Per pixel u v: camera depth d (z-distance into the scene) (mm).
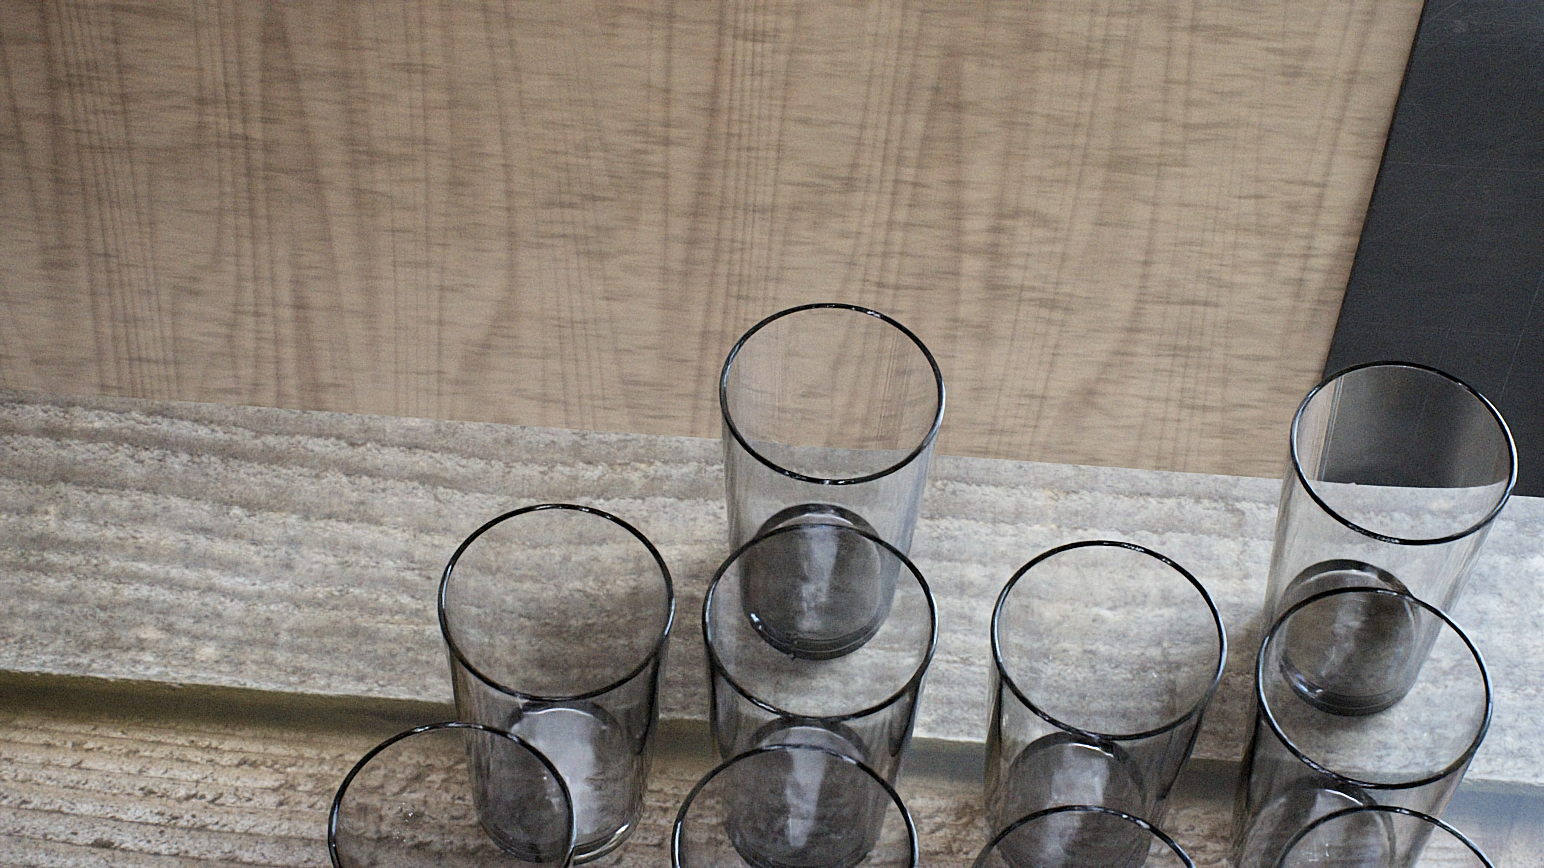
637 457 1137
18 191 1441
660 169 1405
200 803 1056
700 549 1117
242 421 1140
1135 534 1127
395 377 1528
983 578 1115
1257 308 1453
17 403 1141
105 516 1116
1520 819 1070
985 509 1131
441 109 1384
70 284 1489
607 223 1434
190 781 1060
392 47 1356
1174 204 1403
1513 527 1134
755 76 1357
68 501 1119
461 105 1381
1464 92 1331
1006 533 1125
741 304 1472
